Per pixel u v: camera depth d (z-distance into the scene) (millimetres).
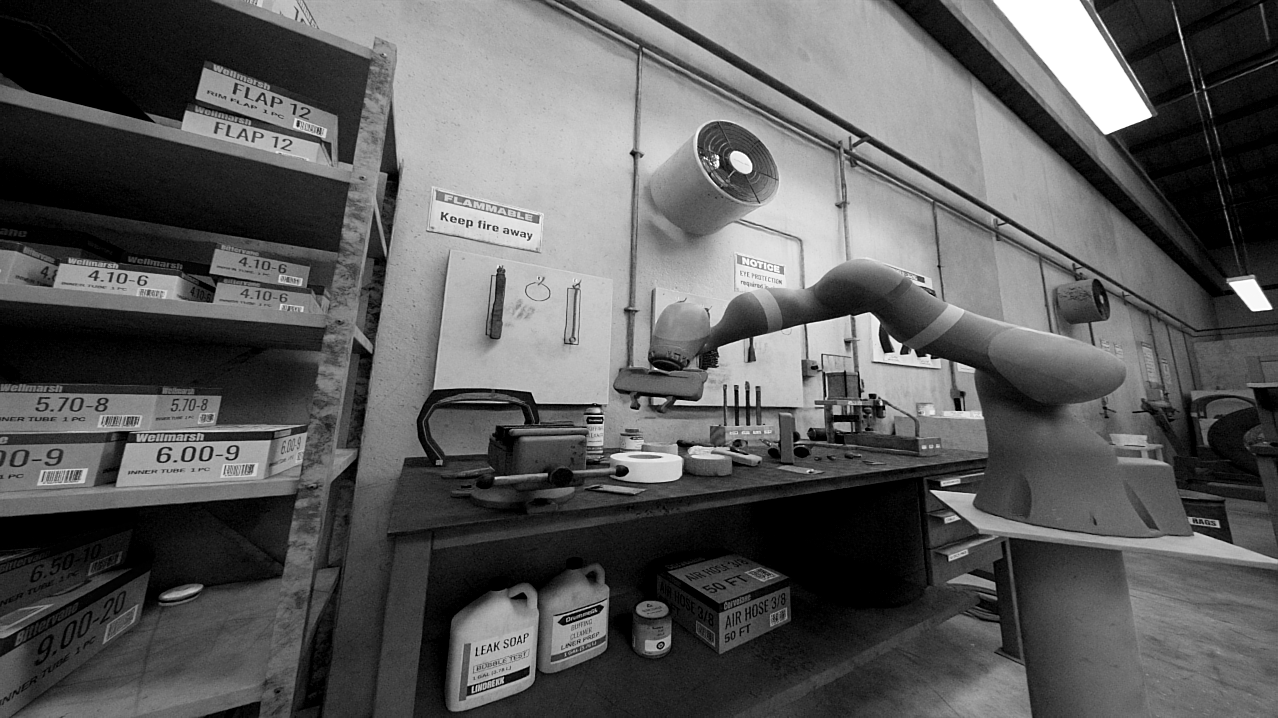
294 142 716
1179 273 8717
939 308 783
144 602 786
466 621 853
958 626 1451
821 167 2323
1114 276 5617
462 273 1205
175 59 764
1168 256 8284
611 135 1603
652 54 1778
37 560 566
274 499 956
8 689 497
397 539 497
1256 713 1055
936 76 3386
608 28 1636
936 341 790
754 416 1779
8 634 492
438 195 1236
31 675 525
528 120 1430
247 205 801
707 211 1501
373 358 1038
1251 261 10716
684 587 1143
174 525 870
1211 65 5978
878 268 782
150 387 595
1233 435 3815
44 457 531
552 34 1531
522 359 1259
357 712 977
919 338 806
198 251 950
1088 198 5494
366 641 1004
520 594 1198
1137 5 5234
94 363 846
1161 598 1692
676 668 951
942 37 3465
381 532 1050
